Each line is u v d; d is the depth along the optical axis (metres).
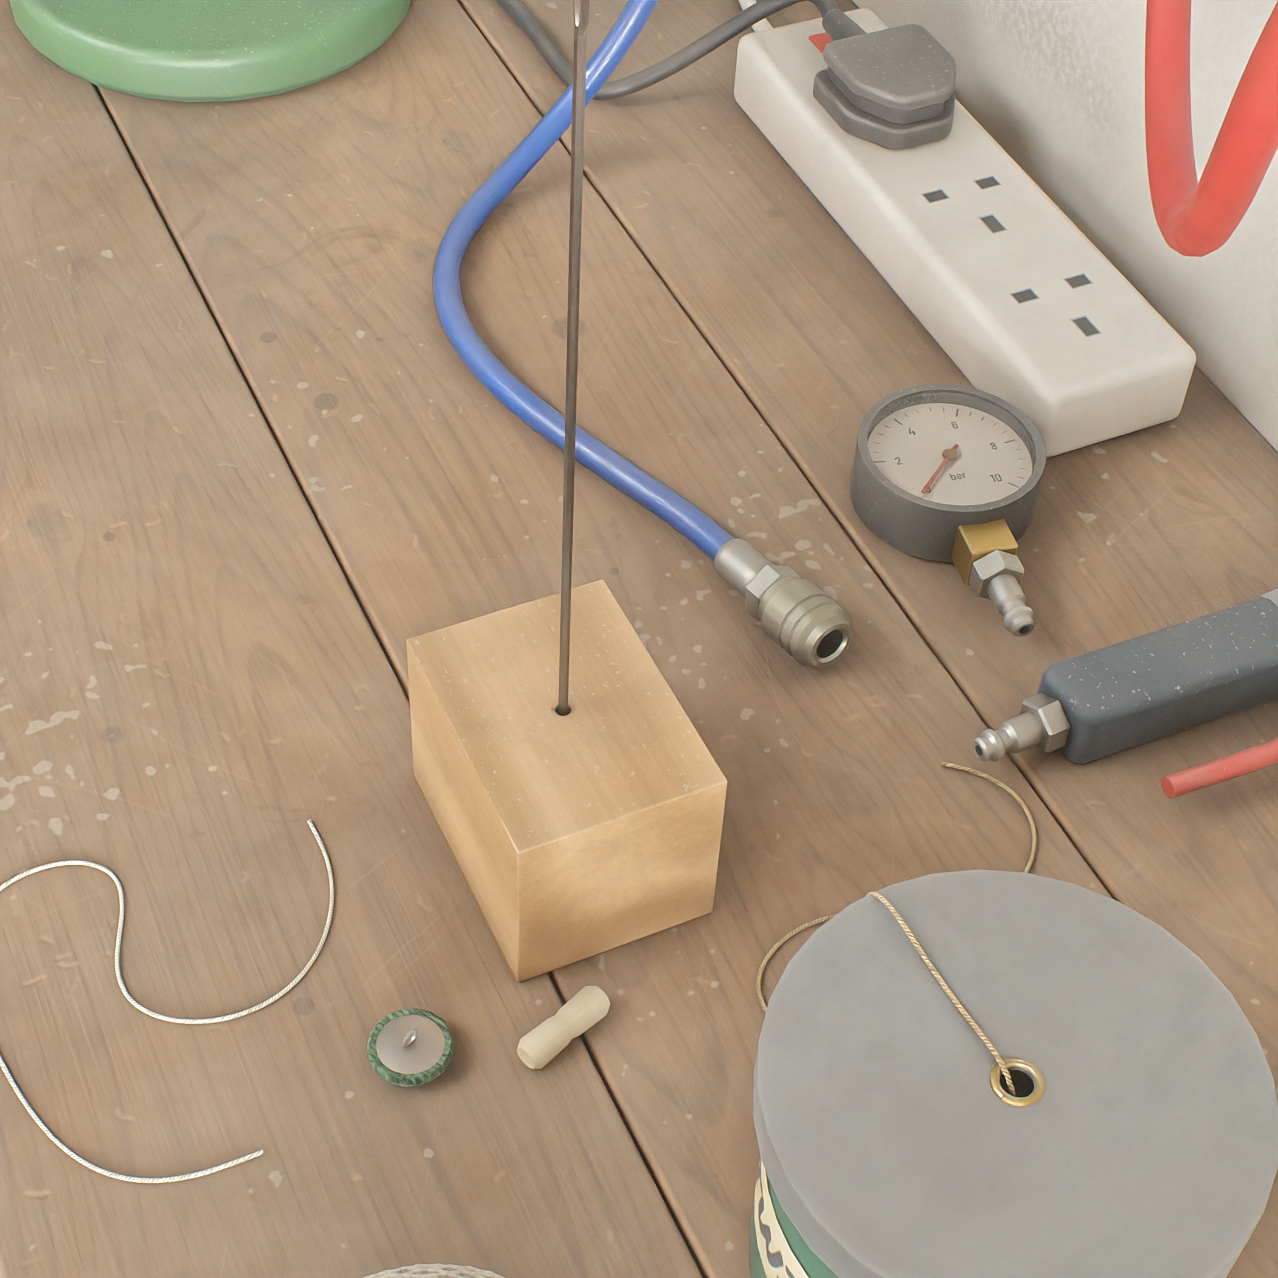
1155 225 0.789
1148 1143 0.475
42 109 0.861
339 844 0.626
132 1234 0.543
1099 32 0.786
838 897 0.622
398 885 0.618
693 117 0.879
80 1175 0.553
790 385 0.771
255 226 0.818
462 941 0.606
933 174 0.805
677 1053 0.585
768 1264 0.515
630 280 0.806
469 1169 0.559
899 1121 0.476
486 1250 0.544
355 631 0.682
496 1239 0.546
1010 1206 0.463
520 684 0.591
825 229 0.833
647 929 0.607
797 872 0.627
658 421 0.755
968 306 0.758
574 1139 0.566
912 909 0.514
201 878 0.616
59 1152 0.557
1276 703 0.680
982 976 0.502
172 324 0.777
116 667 0.668
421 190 0.838
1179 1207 0.465
